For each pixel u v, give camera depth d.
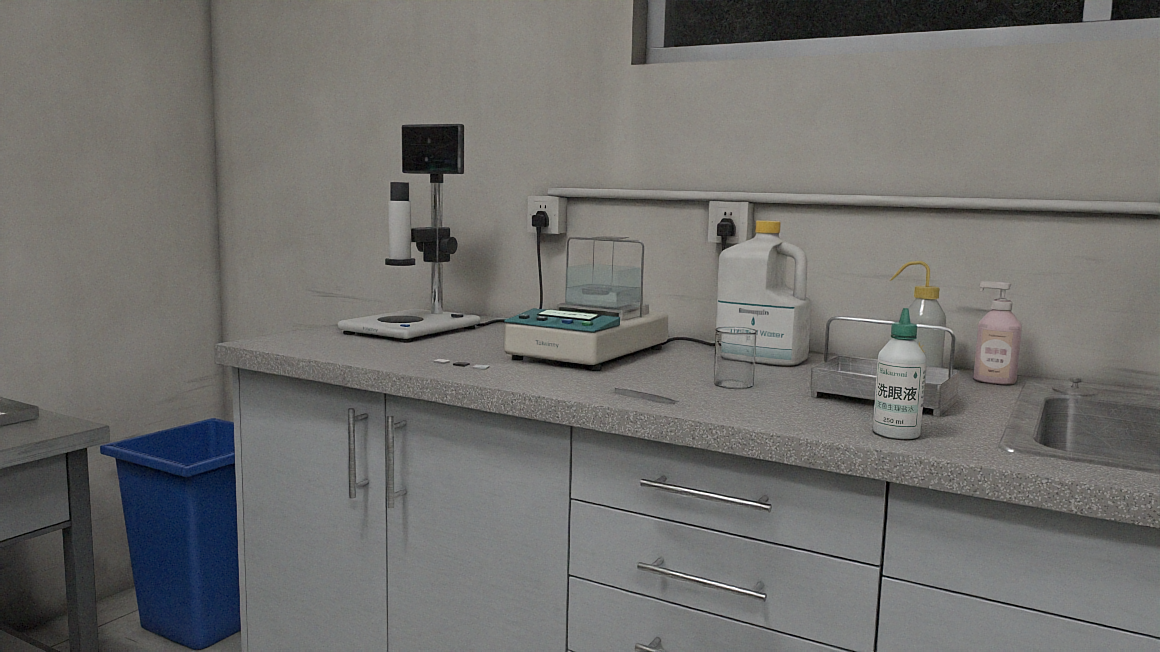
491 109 2.191
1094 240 1.588
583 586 1.463
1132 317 1.572
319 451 1.734
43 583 2.366
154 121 2.521
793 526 1.272
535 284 2.185
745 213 1.857
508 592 1.542
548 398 1.407
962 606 1.169
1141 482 1.052
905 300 1.759
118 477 2.288
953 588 1.172
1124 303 1.576
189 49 2.596
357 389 1.665
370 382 1.592
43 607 2.372
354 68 2.394
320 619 1.787
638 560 1.405
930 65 1.689
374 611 1.709
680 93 1.943
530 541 1.506
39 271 2.284
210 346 2.751
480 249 2.256
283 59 2.520
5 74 2.171
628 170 2.026
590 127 2.062
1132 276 1.566
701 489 1.337
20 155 2.218
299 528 1.787
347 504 1.712
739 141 1.890
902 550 1.200
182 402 2.683
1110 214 1.571
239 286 2.718
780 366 1.699
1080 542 1.092
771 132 1.854
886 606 1.219
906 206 1.723
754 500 1.297
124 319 2.497
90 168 2.374
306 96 2.492
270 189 2.604
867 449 1.168
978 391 1.522
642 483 1.336
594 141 2.061
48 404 2.335
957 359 1.724
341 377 1.626
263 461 1.818
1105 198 1.572
